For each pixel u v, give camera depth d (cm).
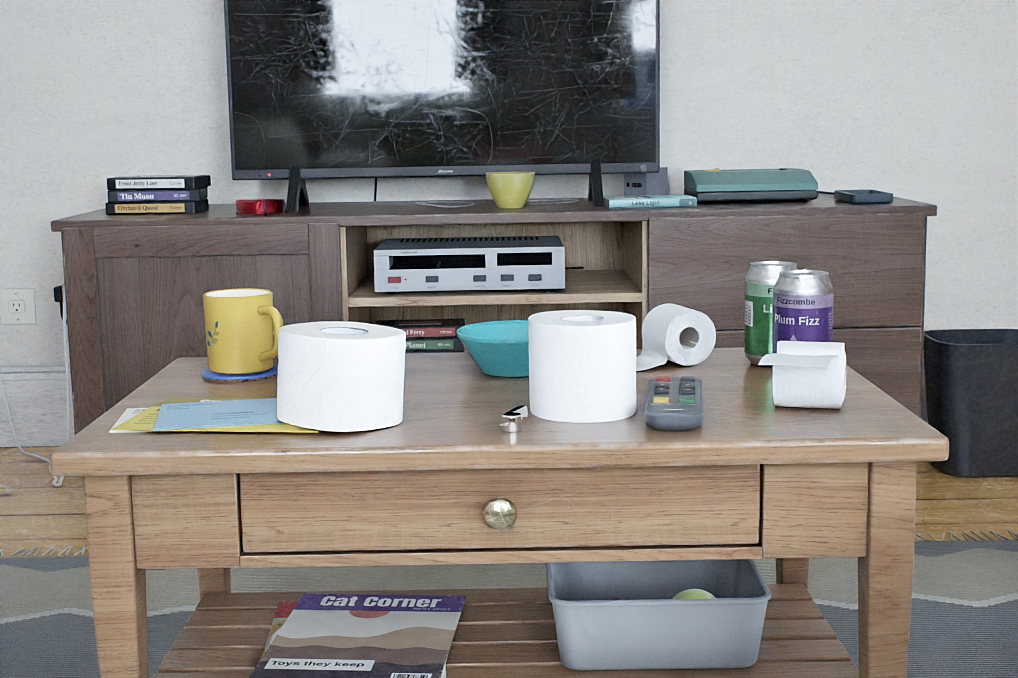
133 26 299.3
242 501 127.9
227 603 167.1
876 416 132.7
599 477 127.4
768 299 157.0
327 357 127.7
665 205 265.8
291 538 128.4
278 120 278.2
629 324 133.3
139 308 262.8
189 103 301.8
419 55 276.2
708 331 160.7
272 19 275.1
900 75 300.8
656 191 292.3
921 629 192.1
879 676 130.0
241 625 159.8
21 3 298.5
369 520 128.1
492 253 265.4
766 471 127.3
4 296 307.9
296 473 127.4
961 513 248.0
